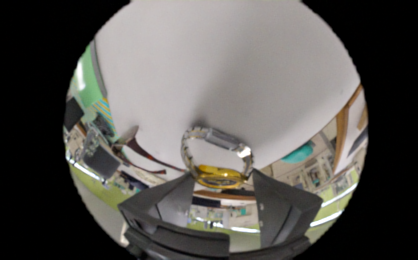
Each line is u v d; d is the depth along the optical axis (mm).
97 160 134
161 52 57
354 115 53
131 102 92
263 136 111
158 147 153
